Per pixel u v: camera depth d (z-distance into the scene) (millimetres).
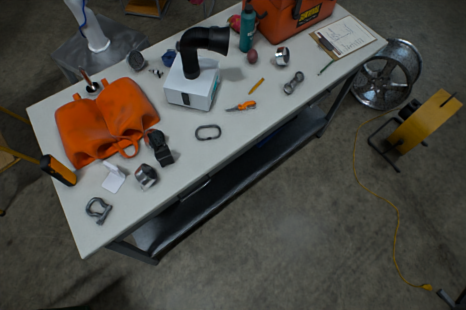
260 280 1666
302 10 1234
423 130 1680
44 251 1733
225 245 1762
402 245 1773
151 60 1261
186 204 1640
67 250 1737
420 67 2002
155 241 1537
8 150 1577
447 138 2165
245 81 1206
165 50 1293
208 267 1698
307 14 1281
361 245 1770
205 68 1097
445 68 2527
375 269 1703
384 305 1610
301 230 1812
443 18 2870
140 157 1022
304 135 1881
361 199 1918
